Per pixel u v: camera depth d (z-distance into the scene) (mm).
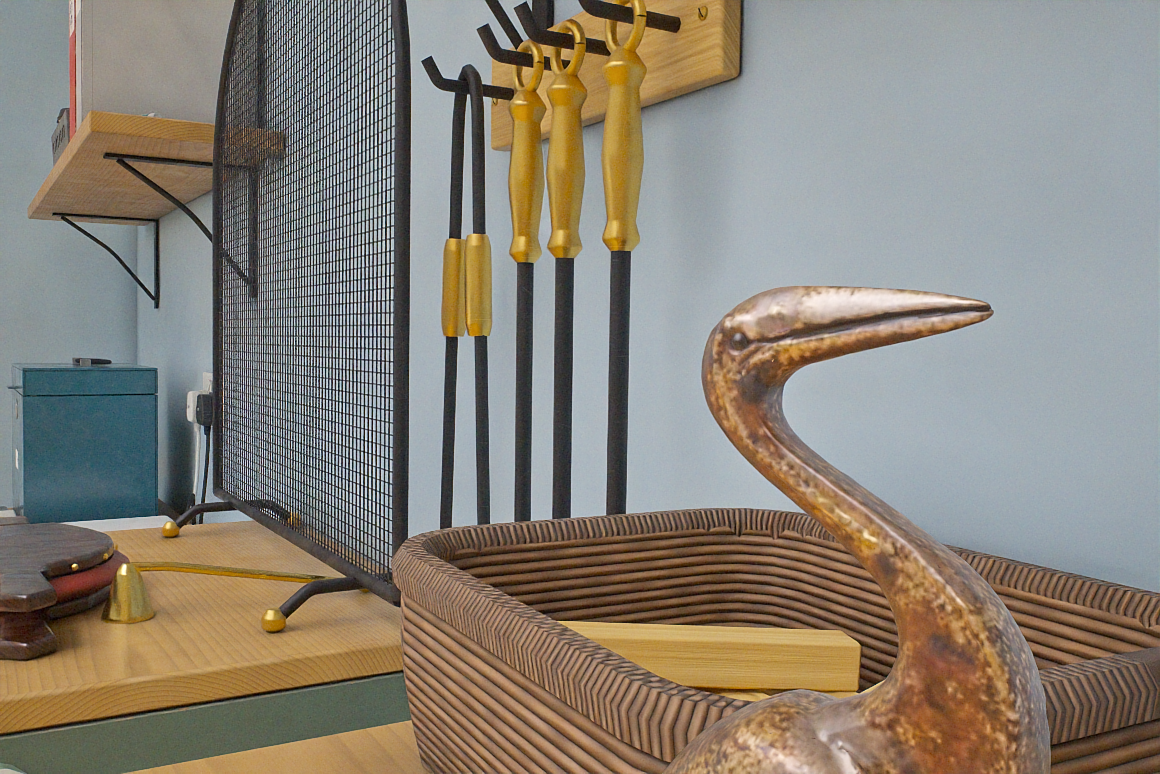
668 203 623
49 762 662
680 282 614
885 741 121
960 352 445
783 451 131
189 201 1824
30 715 655
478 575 429
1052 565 408
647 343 643
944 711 117
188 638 777
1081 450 397
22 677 684
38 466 1670
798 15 527
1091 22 392
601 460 690
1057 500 406
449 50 891
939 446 454
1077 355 399
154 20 1326
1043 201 410
